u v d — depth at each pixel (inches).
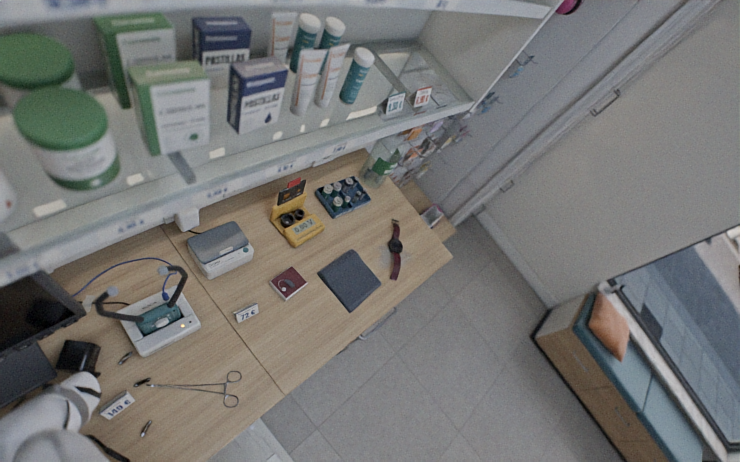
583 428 92.65
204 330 27.57
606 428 91.23
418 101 26.47
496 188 70.38
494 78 29.43
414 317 80.80
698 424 87.64
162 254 28.27
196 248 27.81
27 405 15.03
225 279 30.03
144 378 24.22
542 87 49.47
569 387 96.12
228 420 25.80
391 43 29.79
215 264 28.33
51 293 17.52
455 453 71.58
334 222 38.08
